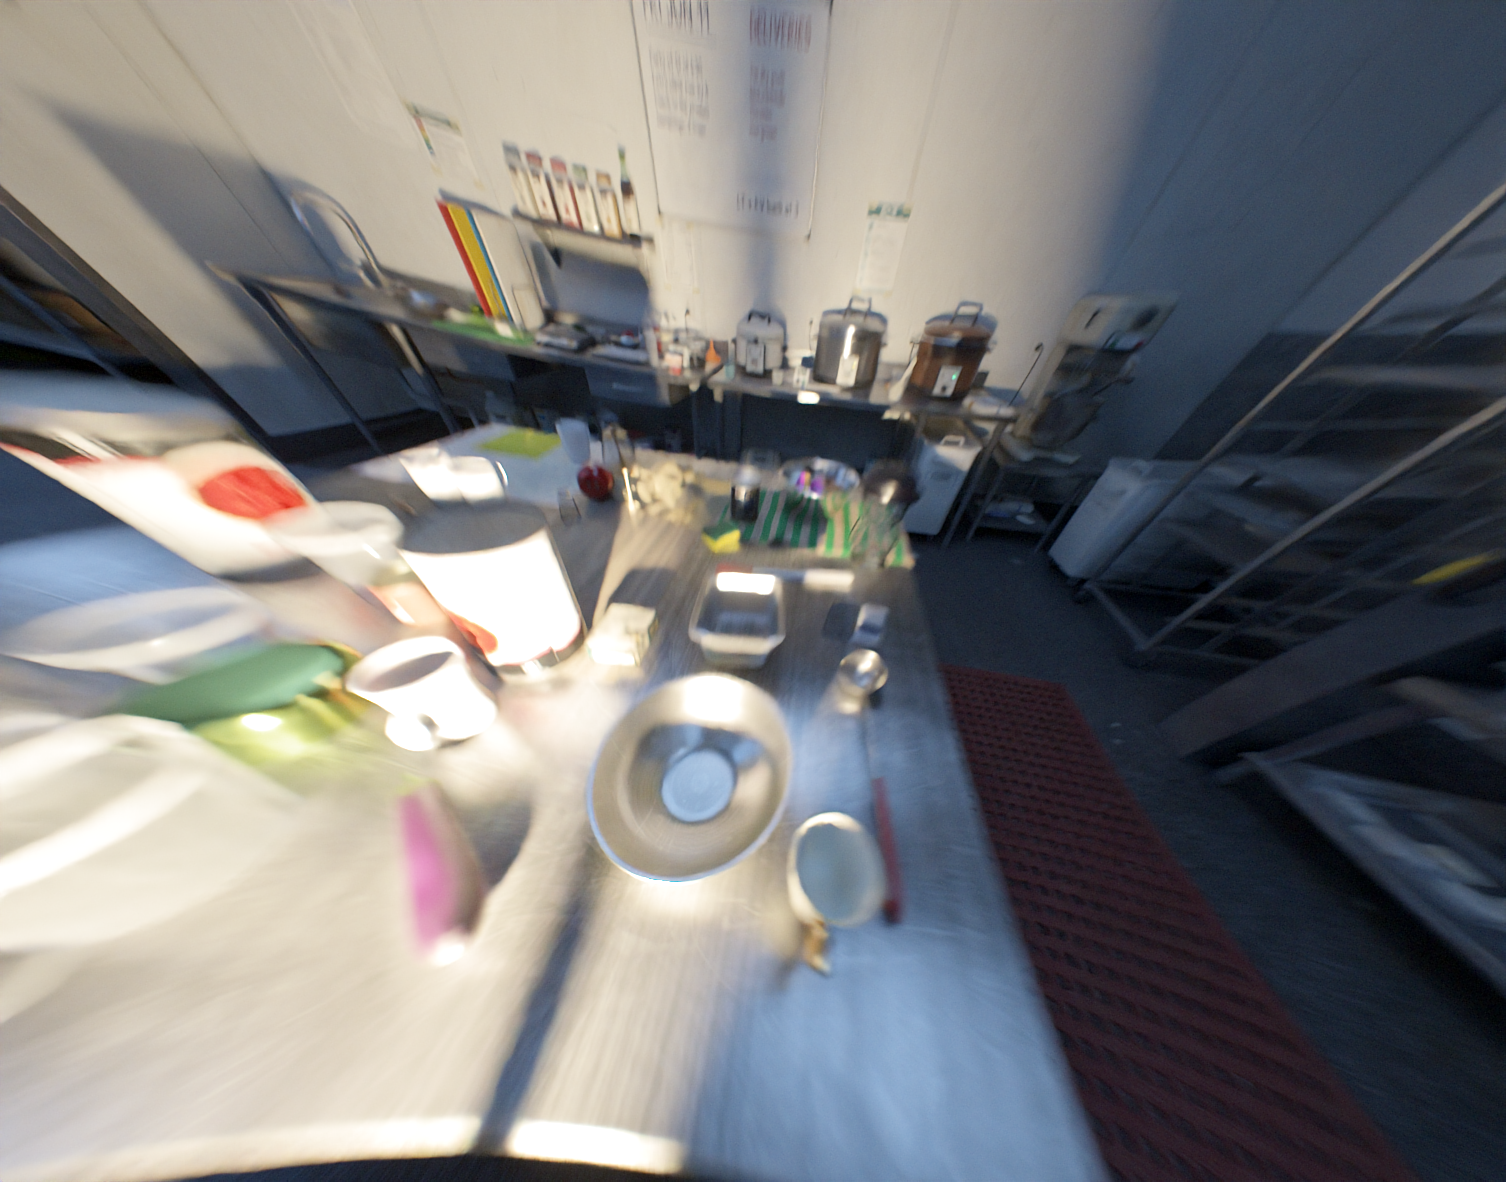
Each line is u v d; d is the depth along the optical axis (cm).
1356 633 128.9
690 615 77.0
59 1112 36.3
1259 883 134.3
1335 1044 112.5
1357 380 151.9
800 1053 36.7
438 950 36.4
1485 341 186.3
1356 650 128.4
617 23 207.9
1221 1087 102.4
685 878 38.3
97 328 316.8
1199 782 156.6
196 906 43.0
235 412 254.1
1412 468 135.0
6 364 316.9
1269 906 130.3
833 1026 37.9
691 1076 35.5
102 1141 35.3
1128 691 187.4
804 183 223.3
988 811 136.7
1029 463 248.9
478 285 245.0
